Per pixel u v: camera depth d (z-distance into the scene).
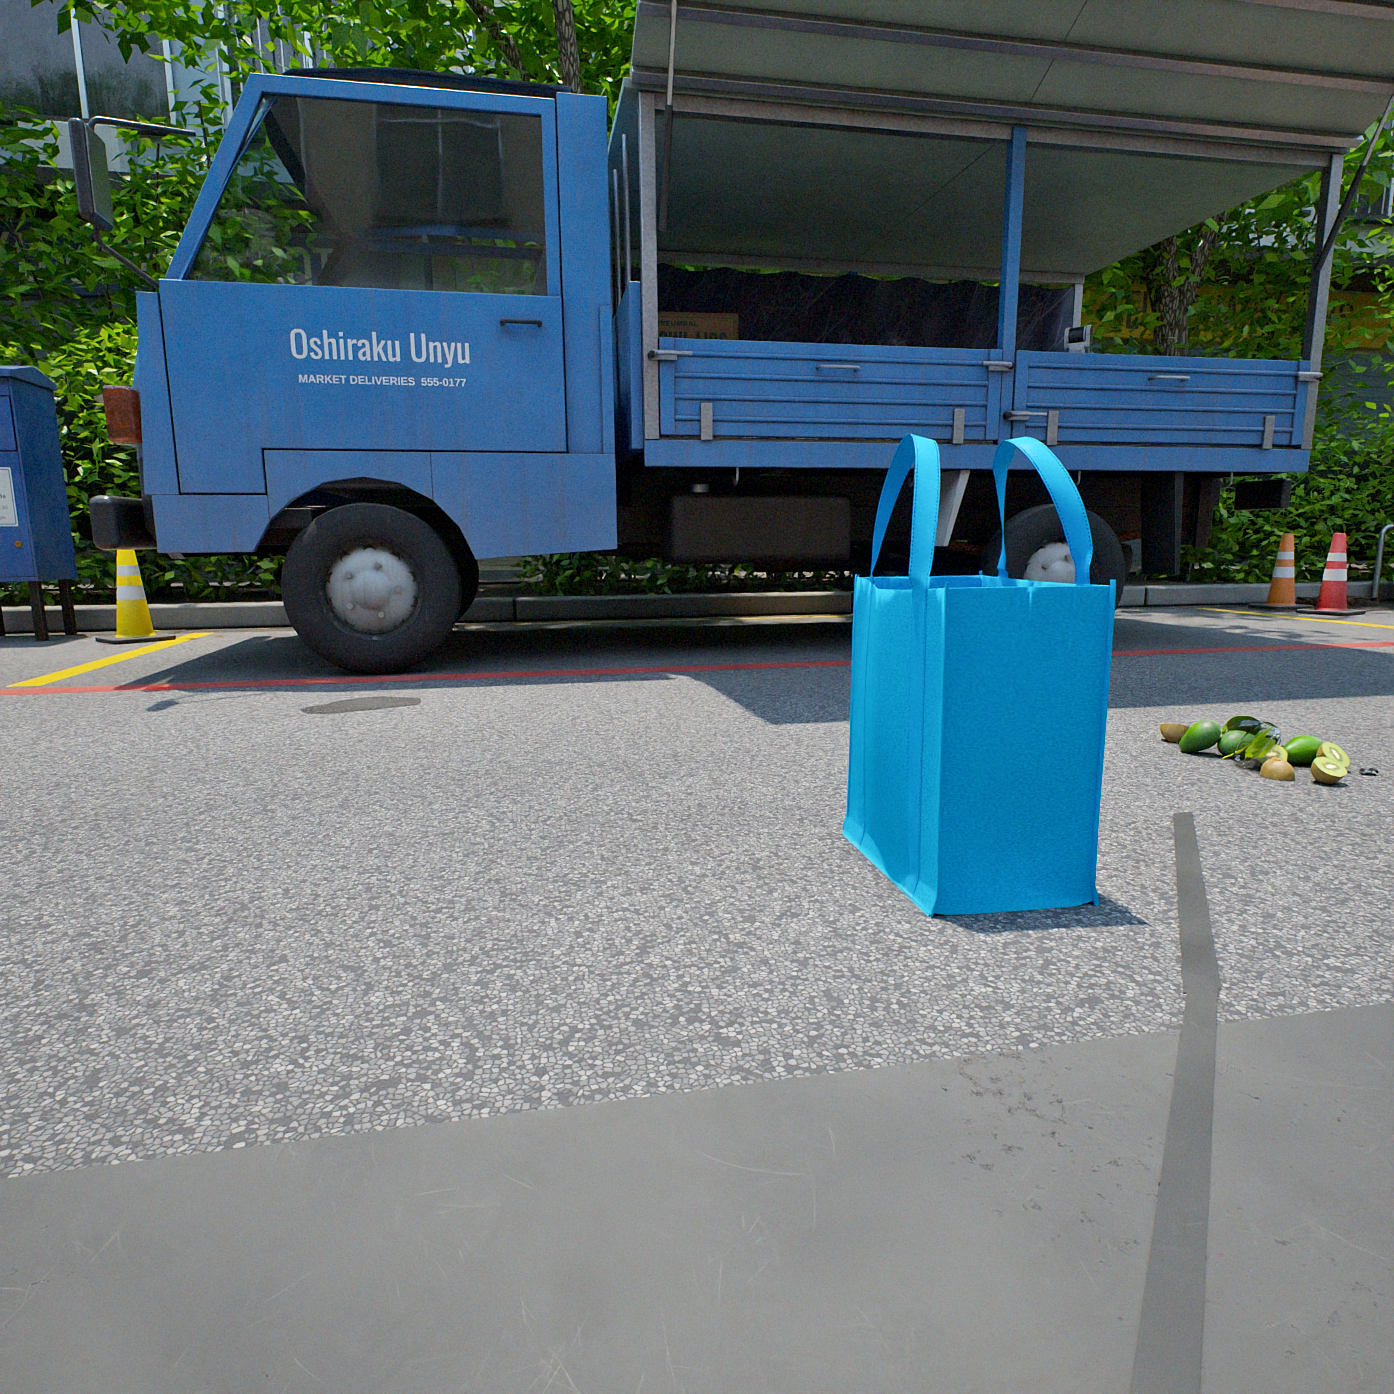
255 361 2.787
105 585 5.240
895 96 2.944
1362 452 6.763
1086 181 3.618
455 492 2.969
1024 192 3.729
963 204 3.859
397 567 3.020
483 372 2.922
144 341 2.720
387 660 3.038
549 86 2.884
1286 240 7.226
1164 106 3.108
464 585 4.391
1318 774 1.636
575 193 2.906
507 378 2.939
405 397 2.889
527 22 6.542
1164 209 3.934
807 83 2.891
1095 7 2.749
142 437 2.763
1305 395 3.491
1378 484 6.756
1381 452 6.810
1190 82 3.028
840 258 4.594
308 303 2.788
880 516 1.215
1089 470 3.401
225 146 2.695
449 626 3.070
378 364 2.857
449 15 5.734
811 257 4.575
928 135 3.082
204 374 2.766
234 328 2.761
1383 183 6.047
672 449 3.063
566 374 2.997
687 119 3.060
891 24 2.733
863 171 3.505
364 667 3.034
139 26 5.517
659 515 3.438
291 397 2.824
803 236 4.255
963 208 3.906
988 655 1.045
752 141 3.233
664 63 2.790
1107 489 3.864
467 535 3.000
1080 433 3.343
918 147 3.292
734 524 3.250
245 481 2.840
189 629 4.764
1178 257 6.799
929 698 1.076
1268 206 5.674
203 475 2.814
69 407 4.954
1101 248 4.462
